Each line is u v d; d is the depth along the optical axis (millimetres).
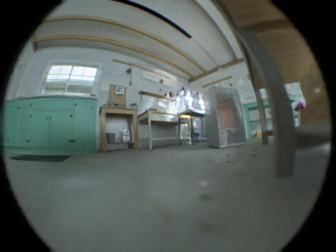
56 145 866
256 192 181
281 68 355
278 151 201
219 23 1216
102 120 1568
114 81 2115
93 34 1218
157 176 470
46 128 755
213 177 381
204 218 158
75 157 883
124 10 881
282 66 327
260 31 188
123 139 1946
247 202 160
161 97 2932
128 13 989
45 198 102
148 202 245
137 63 2544
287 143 172
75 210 135
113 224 136
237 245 58
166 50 2367
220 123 1196
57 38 606
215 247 73
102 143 1535
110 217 158
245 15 136
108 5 615
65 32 666
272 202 108
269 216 77
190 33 1707
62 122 964
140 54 2426
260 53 206
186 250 81
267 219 74
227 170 425
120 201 238
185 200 246
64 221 78
